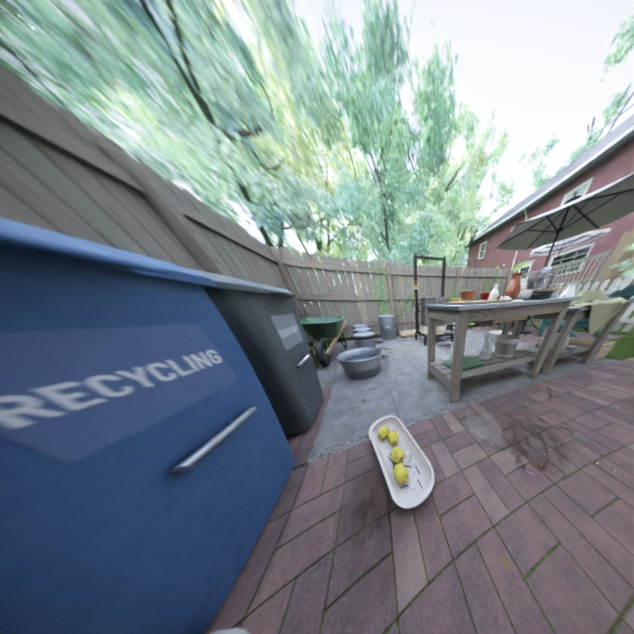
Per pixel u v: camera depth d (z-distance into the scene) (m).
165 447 0.411
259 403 0.654
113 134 5.843
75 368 0.341
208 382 0.493
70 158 1.241
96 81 5.532
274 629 0.512
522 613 0.507
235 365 0.578
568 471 0.824
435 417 1.166
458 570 0.551
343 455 0.908
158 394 0.408
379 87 7.347
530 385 1.573
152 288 0.441
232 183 5.027
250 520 0.599
